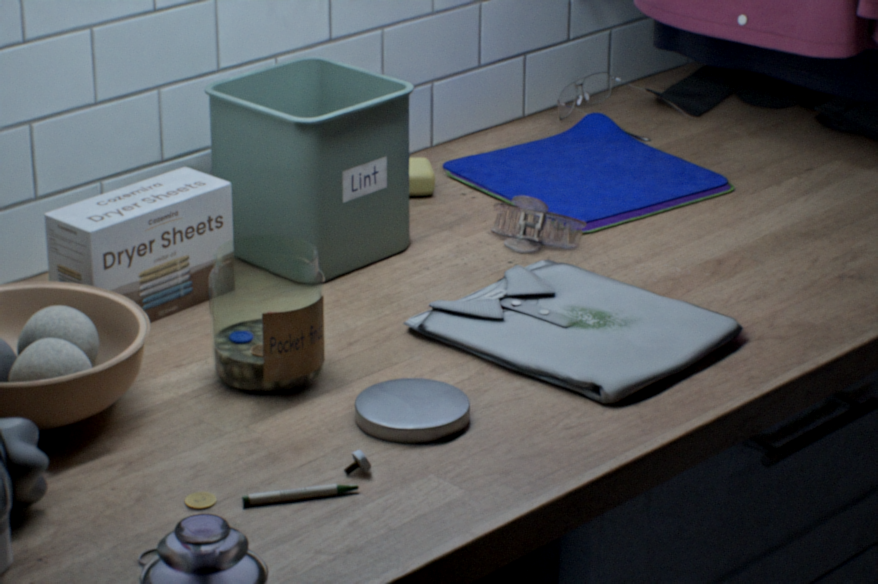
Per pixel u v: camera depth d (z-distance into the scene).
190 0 2.091
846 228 2.183
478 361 1.882
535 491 1.663
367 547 1.582
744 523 1.963
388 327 1.949
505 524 1.617
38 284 1.859
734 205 2.242
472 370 1.865
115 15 2.030
